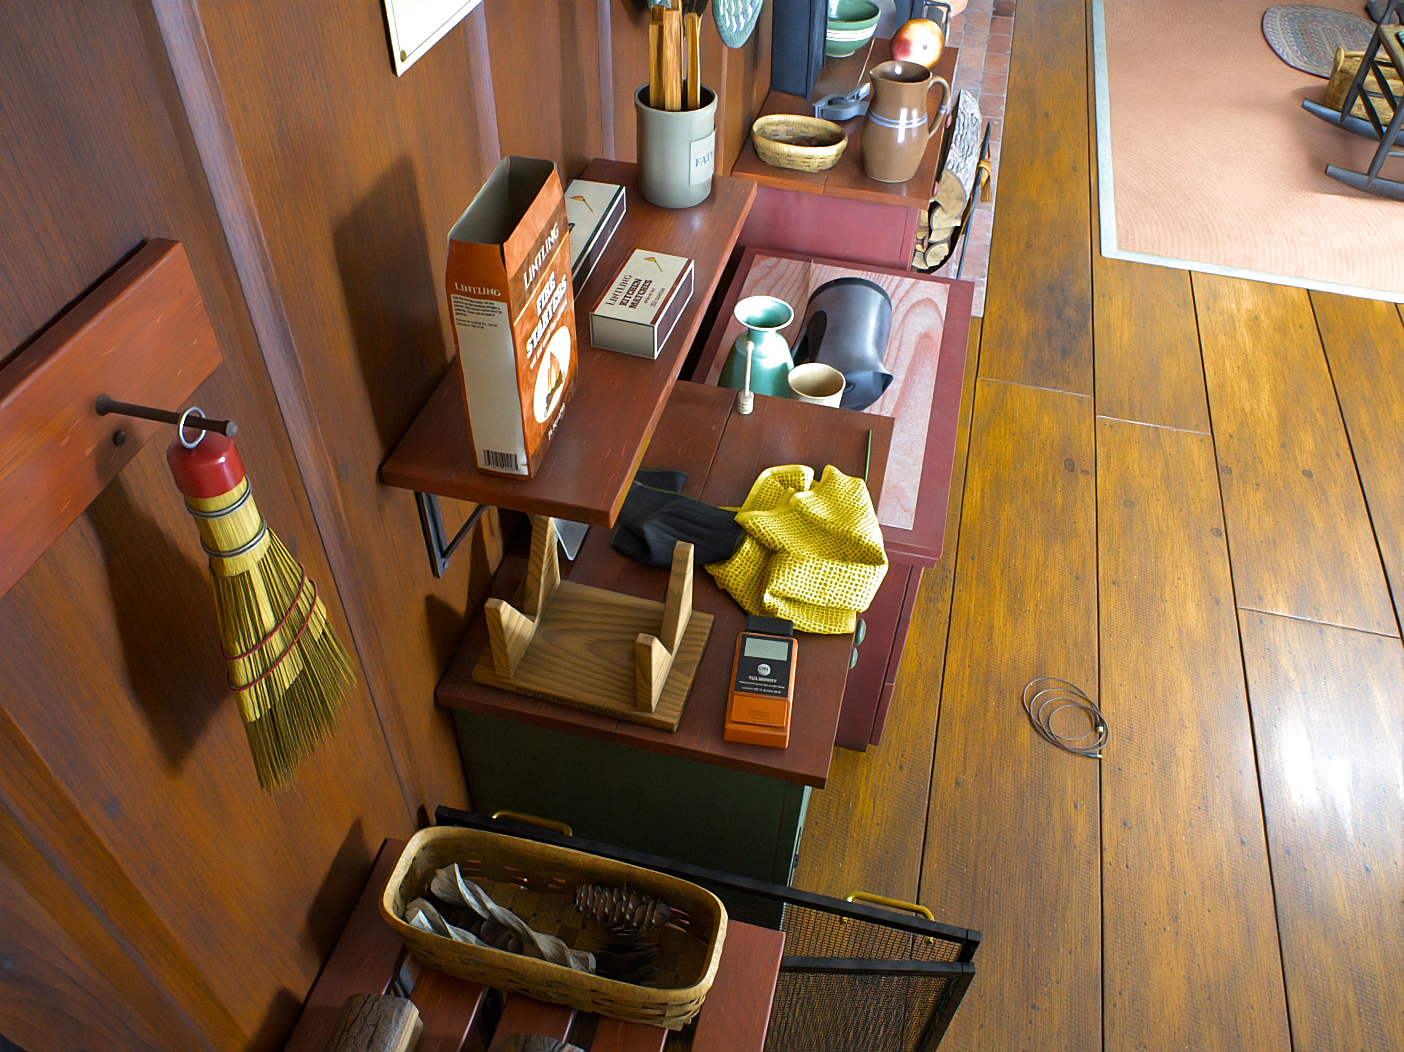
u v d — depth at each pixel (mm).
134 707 651
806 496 1313
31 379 498
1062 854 1966
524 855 995
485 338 799
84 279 546
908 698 2199
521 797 1280
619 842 1301
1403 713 2211
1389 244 3539
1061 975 1810
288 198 707
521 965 902
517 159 841
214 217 647
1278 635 2348
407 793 1131
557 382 918
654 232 1181
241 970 840
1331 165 3698
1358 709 2215
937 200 2977
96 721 619
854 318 1839
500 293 768
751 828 1207
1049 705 2198
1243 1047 1734
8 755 563
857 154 2257
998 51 4568
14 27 476
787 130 2324
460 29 901
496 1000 1517
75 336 521
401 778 1108
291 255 723
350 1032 885
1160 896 1914
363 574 918
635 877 970
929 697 2203
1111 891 1918
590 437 939
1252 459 2759
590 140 1287
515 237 764
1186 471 2718
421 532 1020
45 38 494
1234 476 2711
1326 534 2575
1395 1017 1774
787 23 2026
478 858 1021
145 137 569
